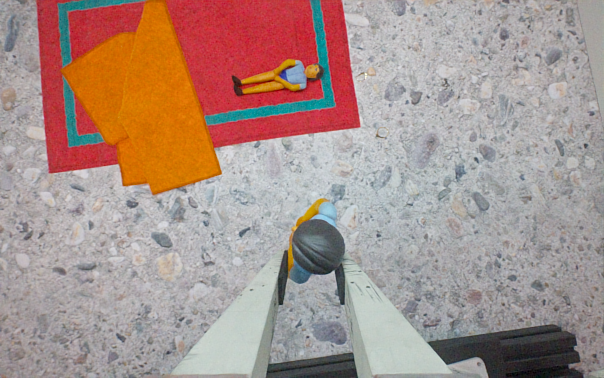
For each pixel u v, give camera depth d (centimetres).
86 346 46.1
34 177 48.0
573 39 48.6
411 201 47.1
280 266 13.7
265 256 46.8
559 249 46.4
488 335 44.8
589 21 47.3
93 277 46.8
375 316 9.5
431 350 7.9
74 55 48.9
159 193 47.6
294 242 12.8
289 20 48.9
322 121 47.7
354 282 11.9
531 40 48.7
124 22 49.2
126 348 46.0
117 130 46.9
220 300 46.4
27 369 46.0
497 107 48.0
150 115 45.6
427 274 46.3
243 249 46.9
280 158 47.8
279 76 46.3
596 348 45.4
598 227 46.6
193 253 46.9
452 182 47.3
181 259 46.9
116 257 47.0
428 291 46.2
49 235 47.3
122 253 47.0
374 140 47.8
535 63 48.4
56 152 47.8
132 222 47.3
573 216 46.7
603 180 47.1
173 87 48.1
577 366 45.2
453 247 46.6
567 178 47.1
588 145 47.5
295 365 44.2
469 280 46.2
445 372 7.1
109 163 47.6
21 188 47.9
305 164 47.7
